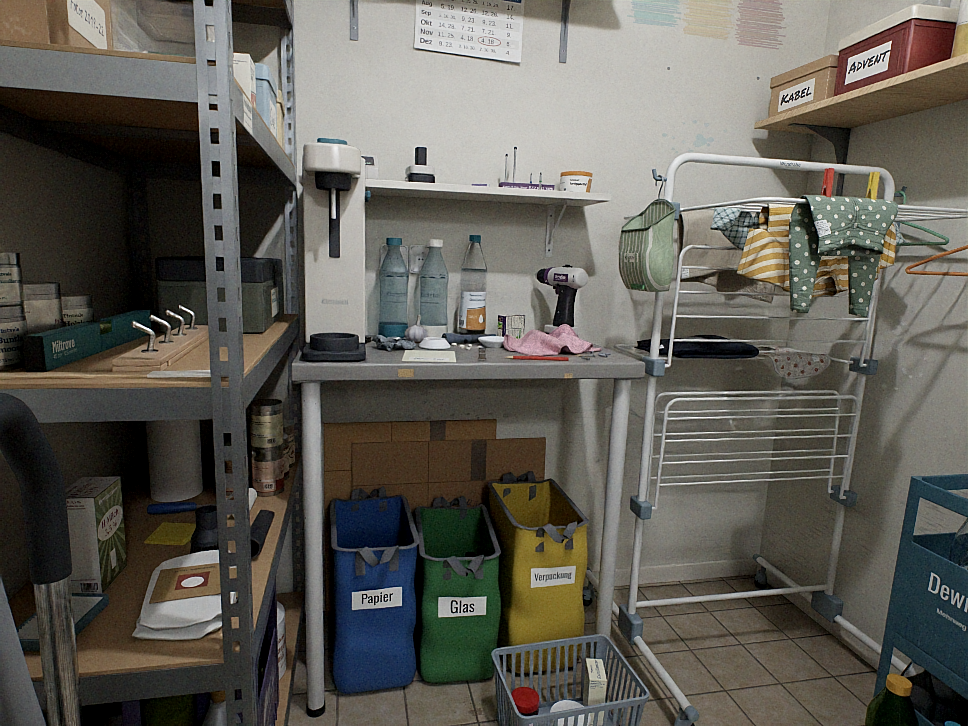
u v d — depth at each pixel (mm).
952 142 1446
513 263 1762
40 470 651
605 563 1503
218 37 694
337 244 1335
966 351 1414
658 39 1728
